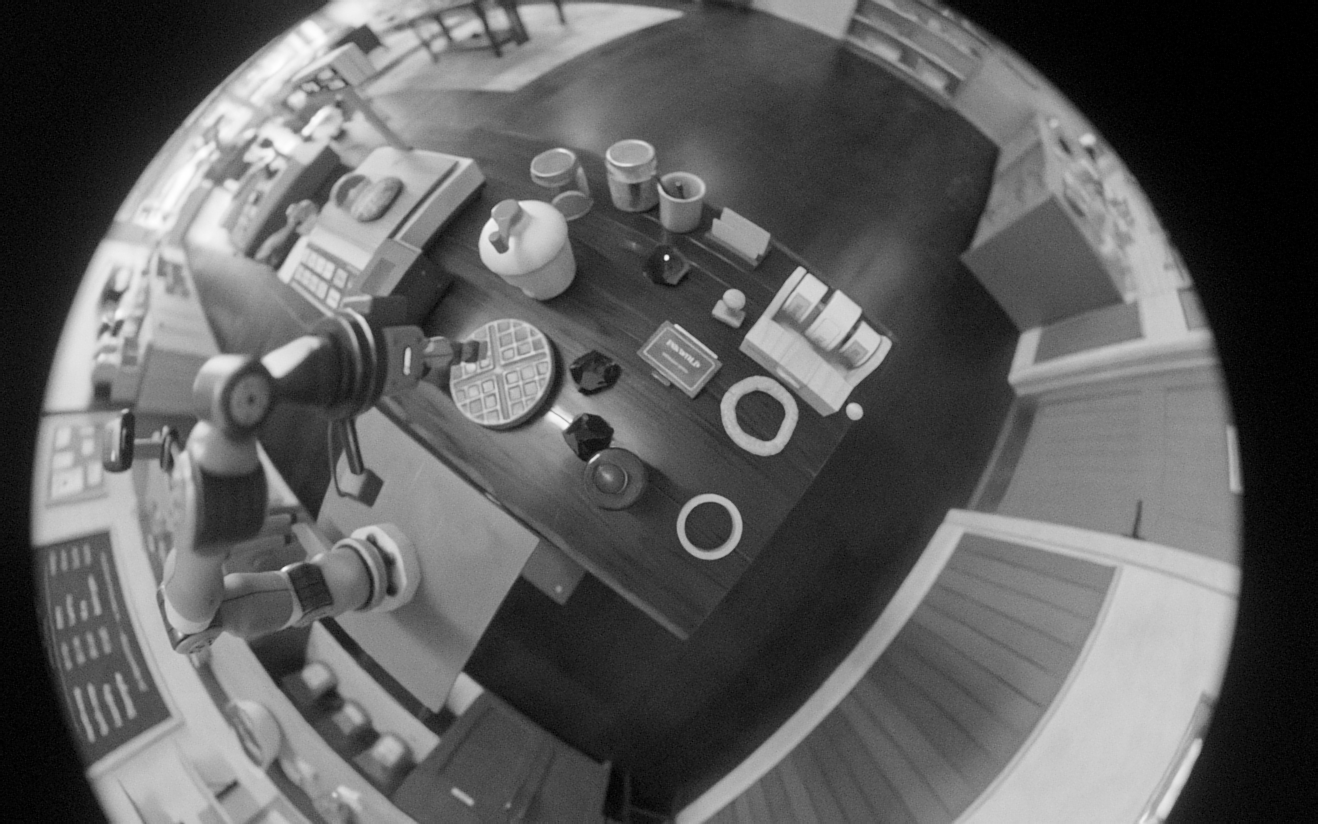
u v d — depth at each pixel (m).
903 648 1.227
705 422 0.552
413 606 0.581
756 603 1.508
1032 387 1.134
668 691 1.579
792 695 1.546
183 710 0.514
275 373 0.113
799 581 1.486
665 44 1.084
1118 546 0.432
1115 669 0.315
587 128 1.272
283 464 1.608
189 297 1.434
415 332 0.194
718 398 0.546
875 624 1.477
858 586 1.470
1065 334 0.835
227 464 0.097
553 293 0.519
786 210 1.285
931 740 0.823
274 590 0.280
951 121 0.928
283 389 0.116
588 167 0.503
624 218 0.516
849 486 1.426
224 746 0.601
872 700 1.199
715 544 0.571
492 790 1.076
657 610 0.589
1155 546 0.271
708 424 0.552
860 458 1.409
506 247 0.355
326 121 0.852
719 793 1.560
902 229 1.231
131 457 0.157
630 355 0.547
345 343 0.151
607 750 1.640
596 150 1.295
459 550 0.562
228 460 0.096
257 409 0.104
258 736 0.592
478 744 1.232
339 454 1.567
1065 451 0.857
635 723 1.610
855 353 0.440
